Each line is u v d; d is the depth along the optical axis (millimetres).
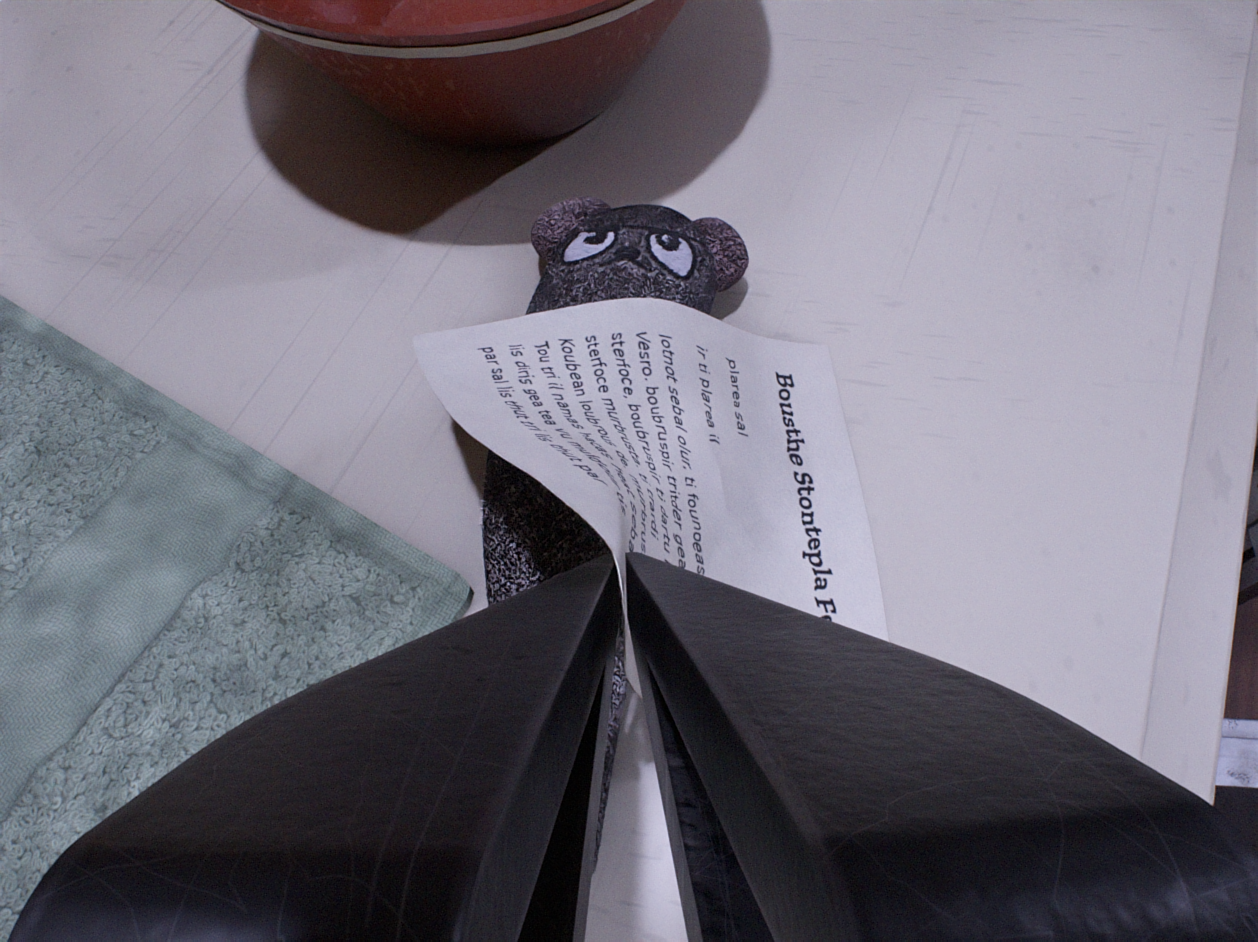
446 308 207
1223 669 185
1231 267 234
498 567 155
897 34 246
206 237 221
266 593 170
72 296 214
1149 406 186
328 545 174
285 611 168
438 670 63
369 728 52
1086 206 213
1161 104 228
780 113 233
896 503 178
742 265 193
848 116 231
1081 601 166
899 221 213
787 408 186
